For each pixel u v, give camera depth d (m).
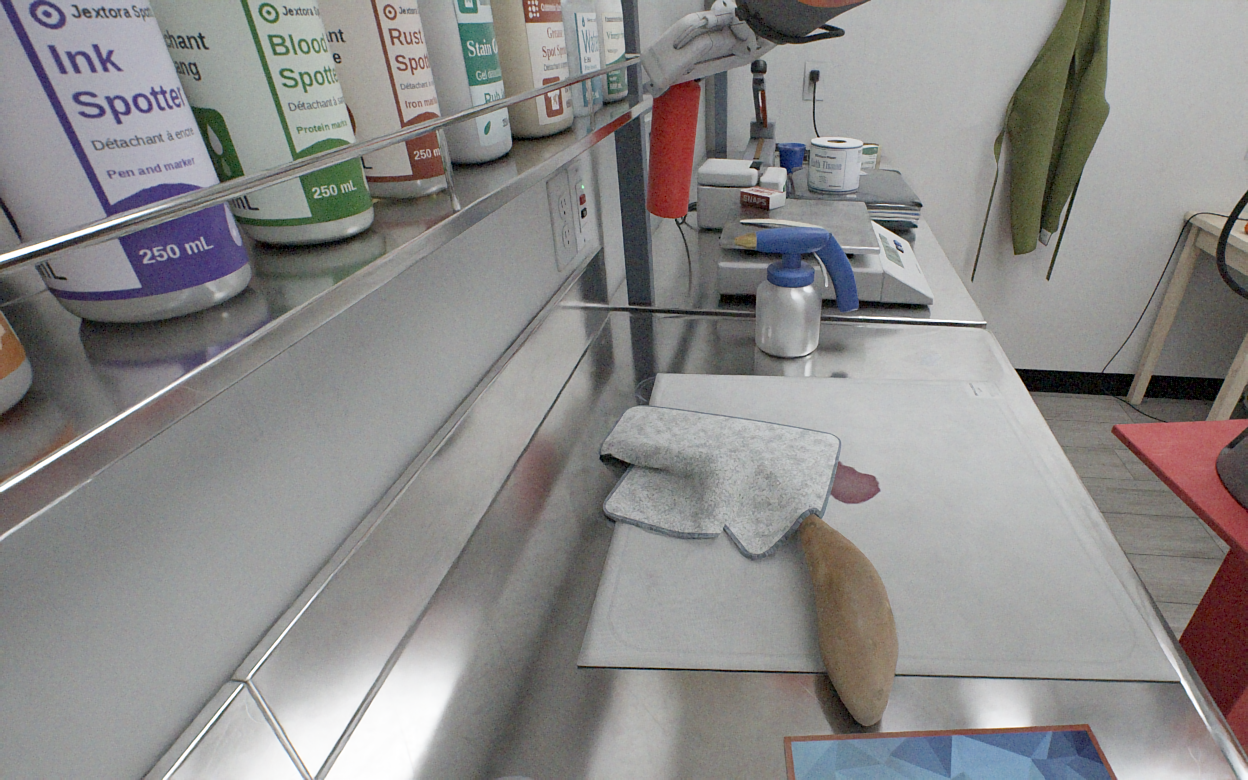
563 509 0.631
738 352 0.925
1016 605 0.537
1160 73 2.041
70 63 0.191
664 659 0.486
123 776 0.299
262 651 0.363
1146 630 0.517
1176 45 2.000
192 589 0.330
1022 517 0.631
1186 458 0.751
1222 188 2.205
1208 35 1.980
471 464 0.592
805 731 0.442
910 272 1.109
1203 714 0.458
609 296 1.094
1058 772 0.419
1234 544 0.636
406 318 0.505
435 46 0.420
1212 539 1.921
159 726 0.316
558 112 0.571
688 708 0.455
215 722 0.329
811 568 0.532
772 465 0.689
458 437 0.565
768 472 0.625
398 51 0.345
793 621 0.519
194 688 0.334
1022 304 2.468
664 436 0.729
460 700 0.456
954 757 0.426
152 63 0.209
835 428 0.759
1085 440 2.355
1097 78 1.957
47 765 0.267
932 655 0.494
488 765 0.418
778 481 0.617
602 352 0.917
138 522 0.300
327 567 0.417
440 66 0.426
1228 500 0.687
